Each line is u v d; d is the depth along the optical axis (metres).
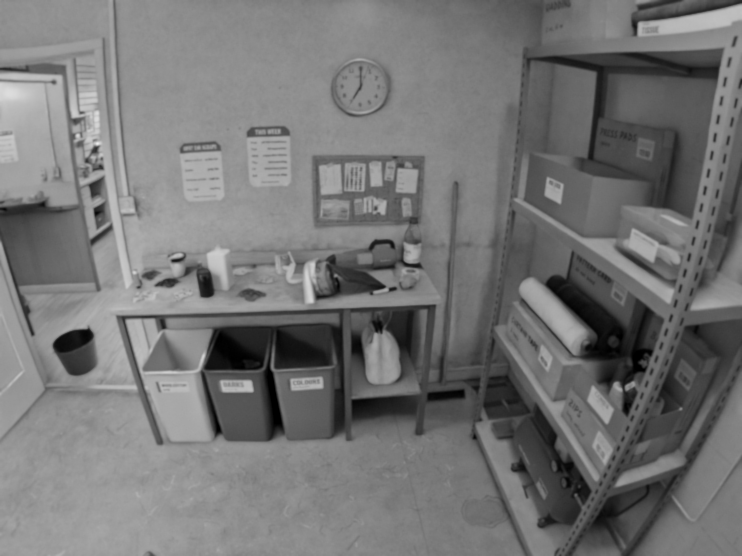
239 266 2.172
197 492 1.828
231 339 2.319
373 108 1.930
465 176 2.168
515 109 2.047
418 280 2.067
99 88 1.702
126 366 2.692
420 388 2.154
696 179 1.154
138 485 1.812
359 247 2.257
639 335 1.497
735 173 0.988
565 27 1.200
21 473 1.738
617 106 1.523
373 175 2.094
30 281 3.548
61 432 2.046
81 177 4.825
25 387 2.155
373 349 2.103
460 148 2.102
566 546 1.226
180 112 1.838
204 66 1.766
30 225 3.328
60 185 3.236
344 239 2.227
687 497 1.157
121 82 1.723
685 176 1.204
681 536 1.157
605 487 1.066
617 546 1.488
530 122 2.085
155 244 2.090
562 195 1.374
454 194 2.172
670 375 1.146
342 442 2.207
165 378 1.915
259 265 2.190
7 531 1.460
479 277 2.432
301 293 1.908
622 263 1.075
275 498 1.845
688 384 1.060
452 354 2.638
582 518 1.157
